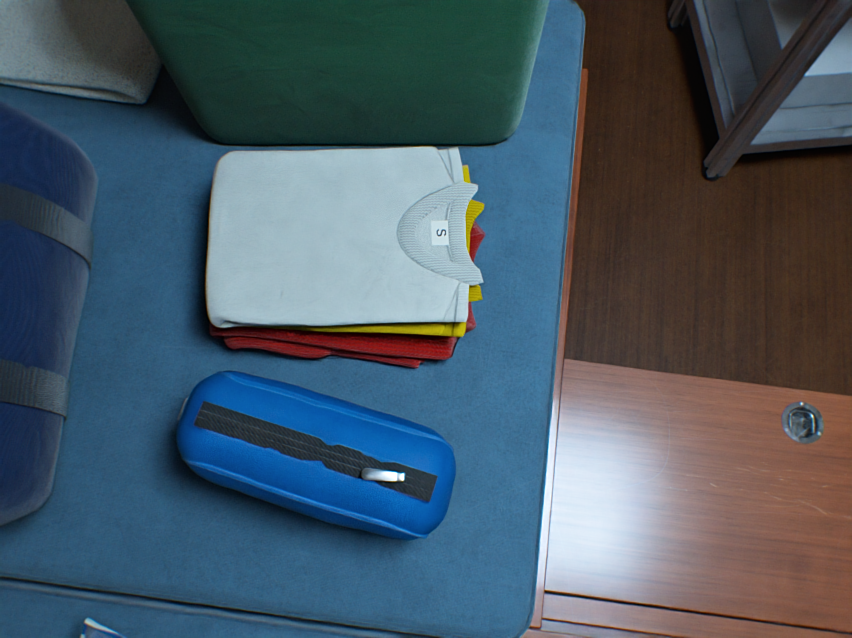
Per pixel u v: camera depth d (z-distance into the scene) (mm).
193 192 713
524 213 717
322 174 626
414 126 691
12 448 503
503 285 692
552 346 682
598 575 843
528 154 737
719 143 1390
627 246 1432
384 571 611
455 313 594
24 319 516
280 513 622
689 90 1547
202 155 726
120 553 612
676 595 838
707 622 829
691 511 867
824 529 864
